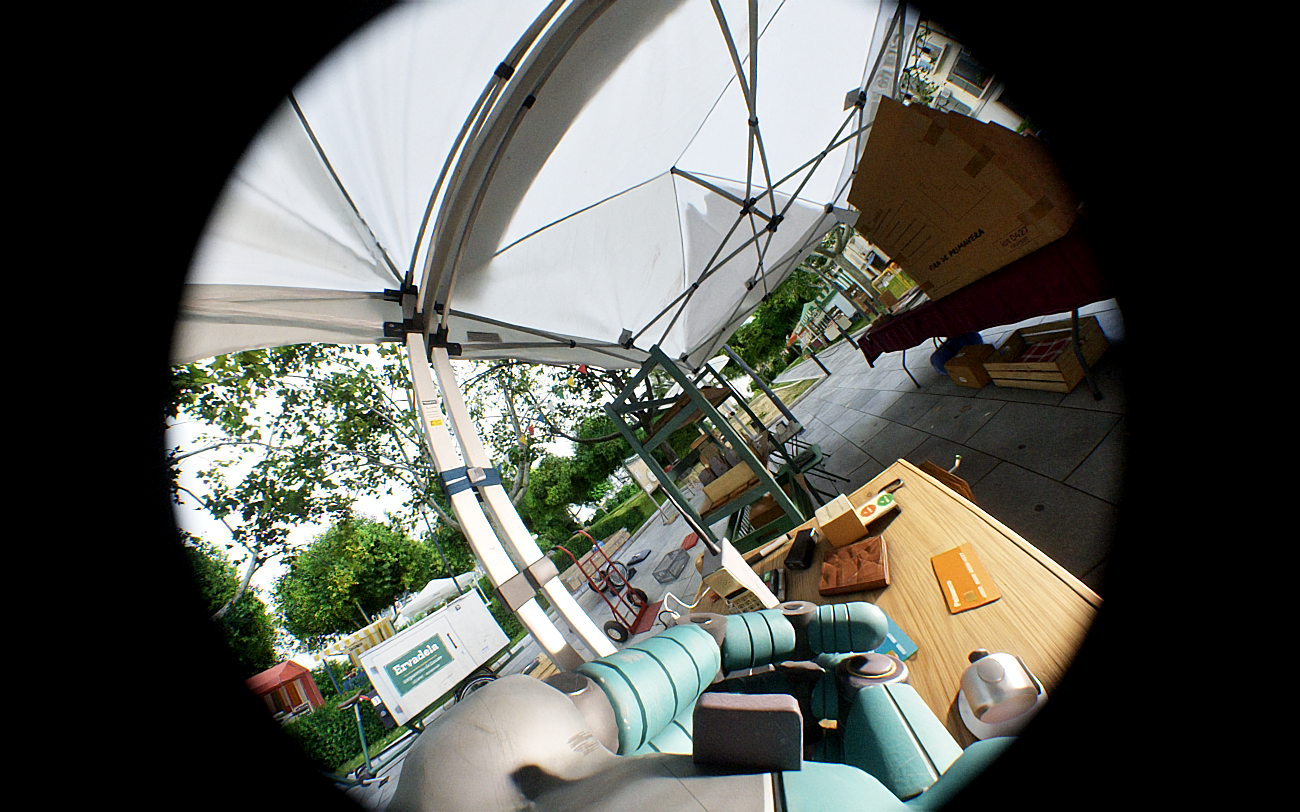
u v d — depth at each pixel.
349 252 0.349
